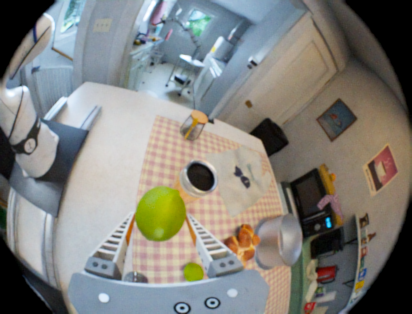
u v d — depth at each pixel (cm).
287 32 47.6
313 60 62.0
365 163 42.8
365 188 39.1
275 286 32.9
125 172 36.2
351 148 58.7
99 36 41.5
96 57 55.3
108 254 5.6
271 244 36.6
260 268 36.8
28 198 9.7
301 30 40.6
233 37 264.3
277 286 33.1
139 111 52.1
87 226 21.9
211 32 252.4
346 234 43.5
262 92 101.5
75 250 15.8
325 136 87.0
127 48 60.4
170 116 59.9
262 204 58.1
